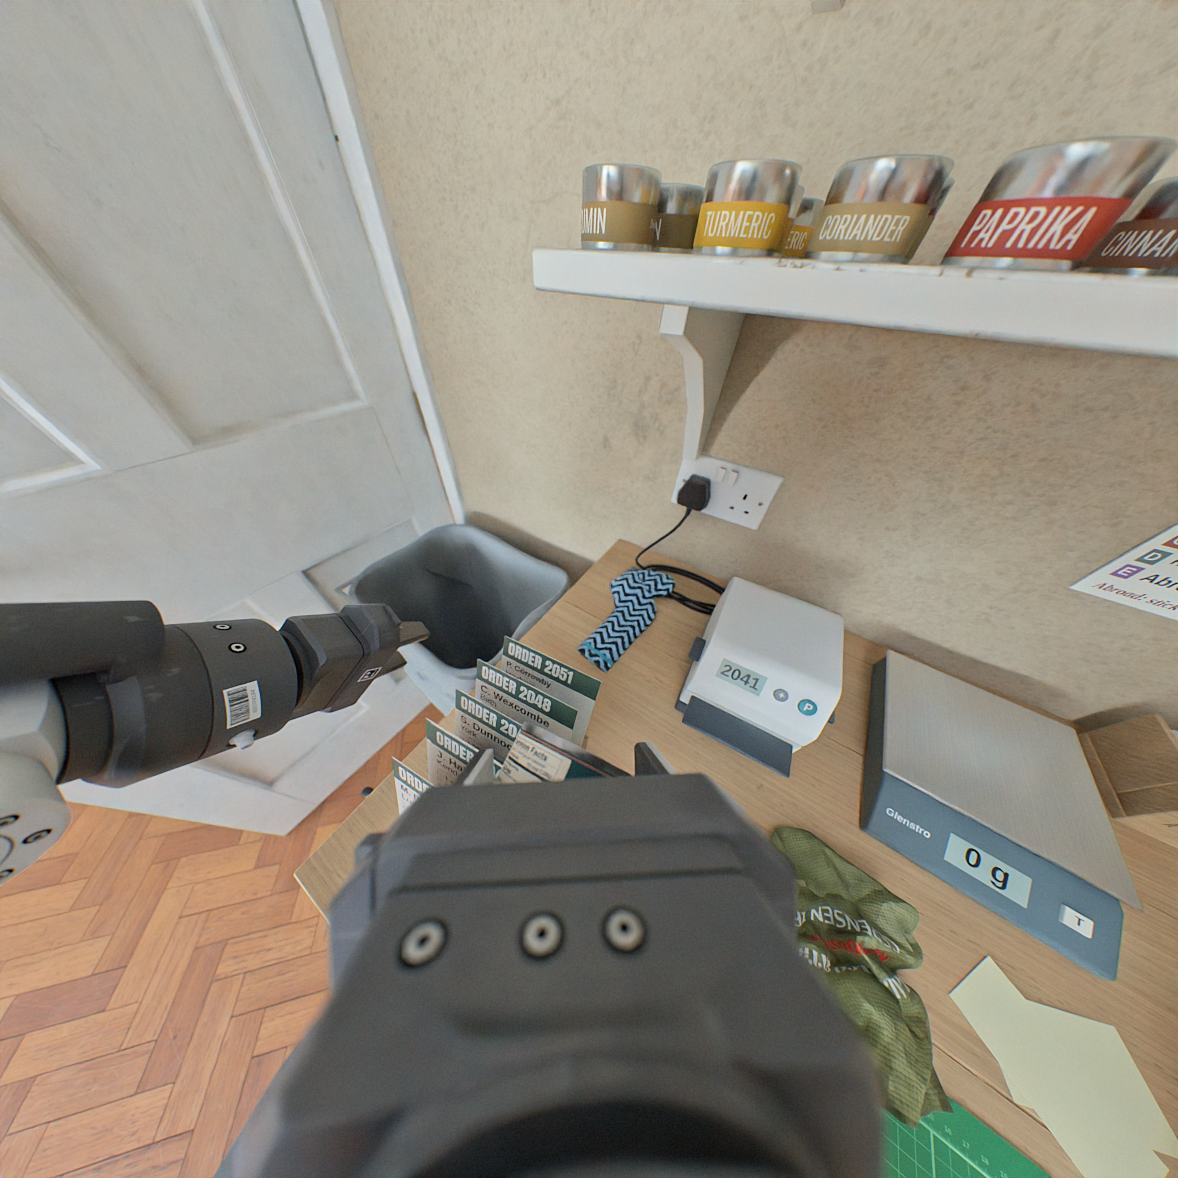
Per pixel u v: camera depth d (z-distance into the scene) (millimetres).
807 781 362
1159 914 297
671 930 57
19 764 125
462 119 391
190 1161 654
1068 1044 244
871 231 164
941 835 309
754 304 181
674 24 275
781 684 321
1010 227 139
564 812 85
